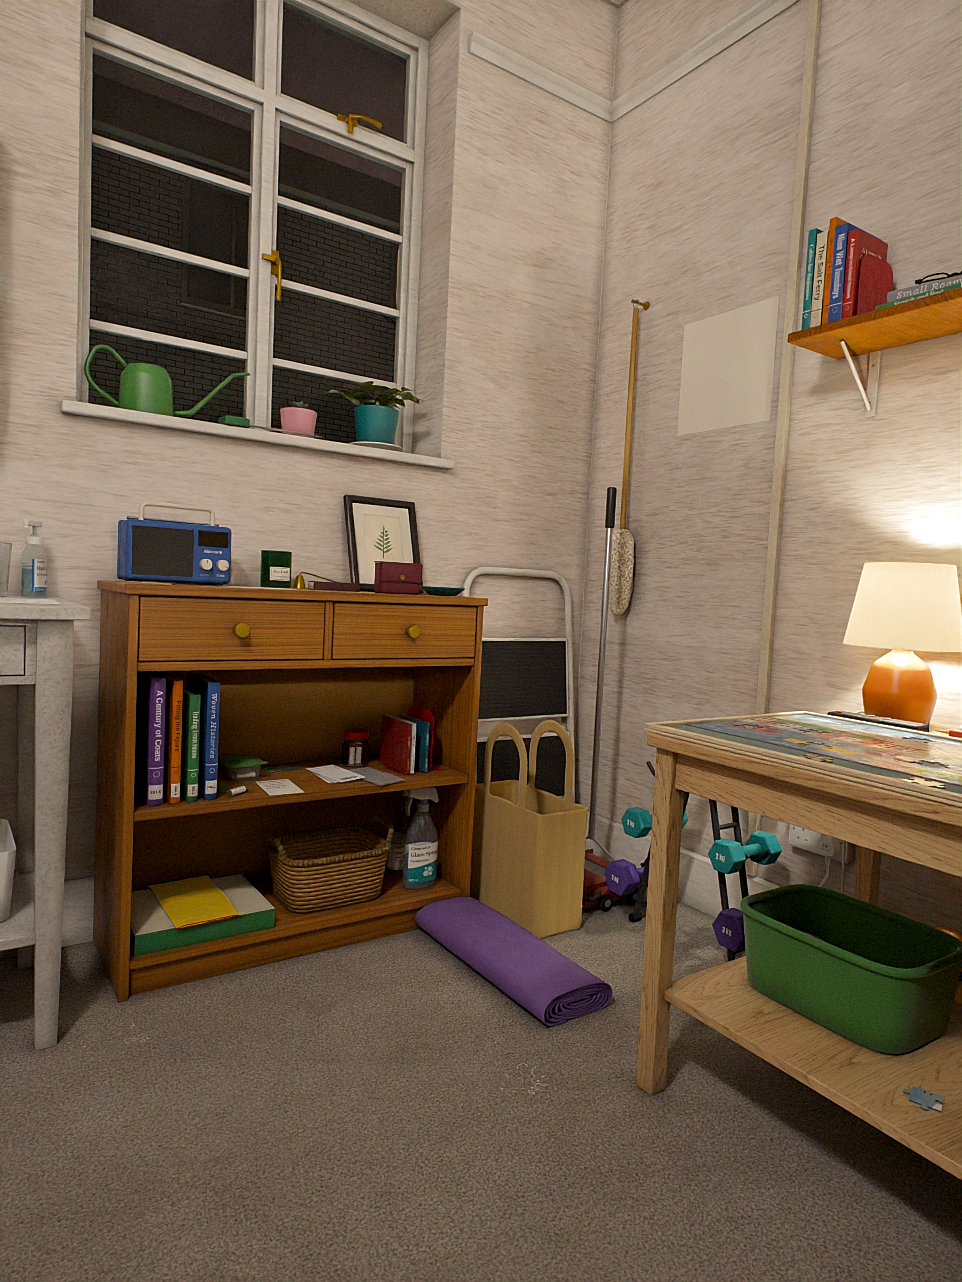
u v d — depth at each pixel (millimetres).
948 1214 1113
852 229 1646
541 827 1882
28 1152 1142
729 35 2080
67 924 1757
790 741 1254
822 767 1071
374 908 1851
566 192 2382
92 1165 1122
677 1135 1241
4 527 1648
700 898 2128
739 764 1175
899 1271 1014
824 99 1870
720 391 2106
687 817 2048
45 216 1648
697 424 2168
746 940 1362
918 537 1682
